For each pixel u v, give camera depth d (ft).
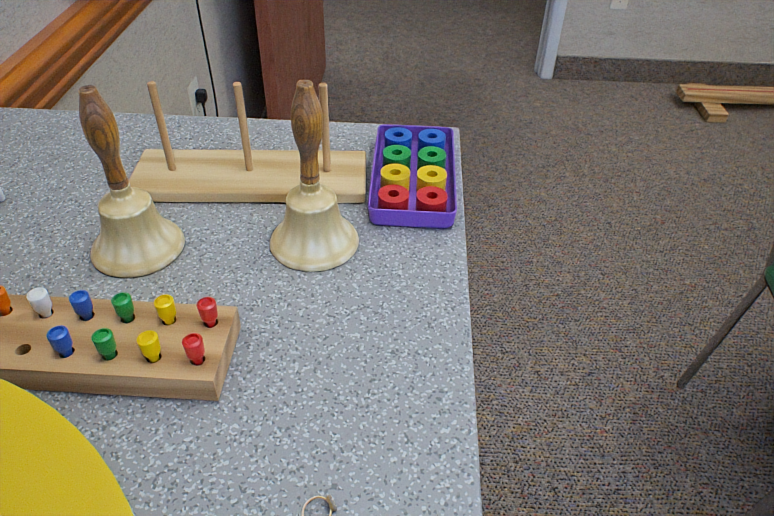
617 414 5.014
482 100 8.922
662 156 7.889
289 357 1.591
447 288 1.787
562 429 4.902
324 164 2.114
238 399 1.494
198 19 5.346
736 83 9.348
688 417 5.003
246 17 6.849
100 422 1.441
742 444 4.827
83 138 2.358
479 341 5.563
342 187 2.069
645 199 7.198
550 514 4.387
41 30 3.105
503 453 4.738
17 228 1.957
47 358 1.477
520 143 8.069
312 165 1.721
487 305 5.896
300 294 1.760
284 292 1.765
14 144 2.319
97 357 1.482
